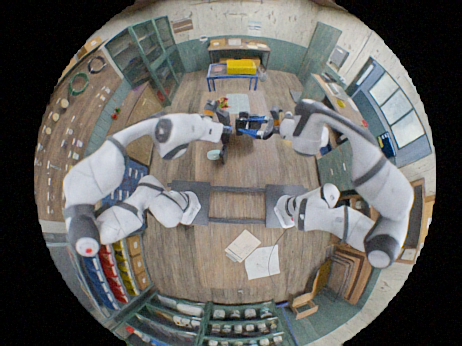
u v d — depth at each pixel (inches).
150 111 63.91
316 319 21.05
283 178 68.95
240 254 26.97
